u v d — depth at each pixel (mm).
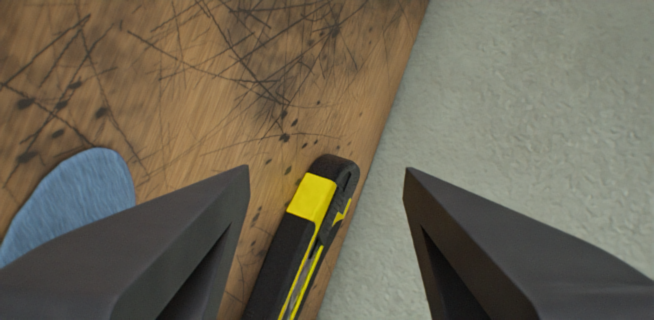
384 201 490
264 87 323
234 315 363
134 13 229
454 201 115
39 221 214
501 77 476
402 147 495
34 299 73
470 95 482
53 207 218
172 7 246
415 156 489
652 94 429
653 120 425
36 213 212
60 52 205
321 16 355
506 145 462
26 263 81
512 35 480
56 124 212
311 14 345
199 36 265
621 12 451
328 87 389
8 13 185
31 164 207
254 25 299
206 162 295
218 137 298
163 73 252
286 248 371
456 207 111
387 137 502
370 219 491
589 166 434
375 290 476
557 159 444
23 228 209
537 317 72
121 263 83
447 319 114
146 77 244
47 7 196
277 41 321
